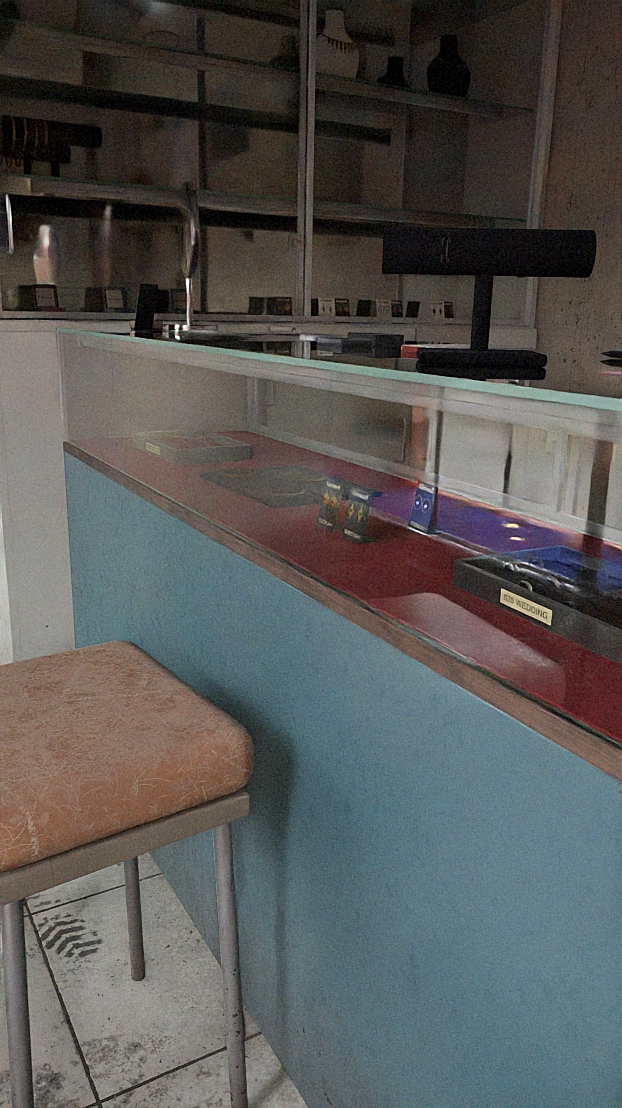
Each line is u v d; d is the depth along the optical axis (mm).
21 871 801
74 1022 1218
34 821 783
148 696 980
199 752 881
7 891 793
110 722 917
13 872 799
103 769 832
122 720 922
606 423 568
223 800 923
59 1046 1179
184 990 1280
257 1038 1199
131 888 1239
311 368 895
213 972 1315
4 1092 1108
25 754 849
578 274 826
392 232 821
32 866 808
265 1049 1181
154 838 877
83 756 847
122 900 1469
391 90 2049
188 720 925
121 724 913
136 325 1557
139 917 1262
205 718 931
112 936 1385
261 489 1313
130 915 1255
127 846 860
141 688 1000
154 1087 1120
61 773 817
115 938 1381
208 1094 1112
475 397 678
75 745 868
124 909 1447
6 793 784
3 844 771
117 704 959
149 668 1055
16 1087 862
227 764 897
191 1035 1201
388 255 822
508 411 651
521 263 818
